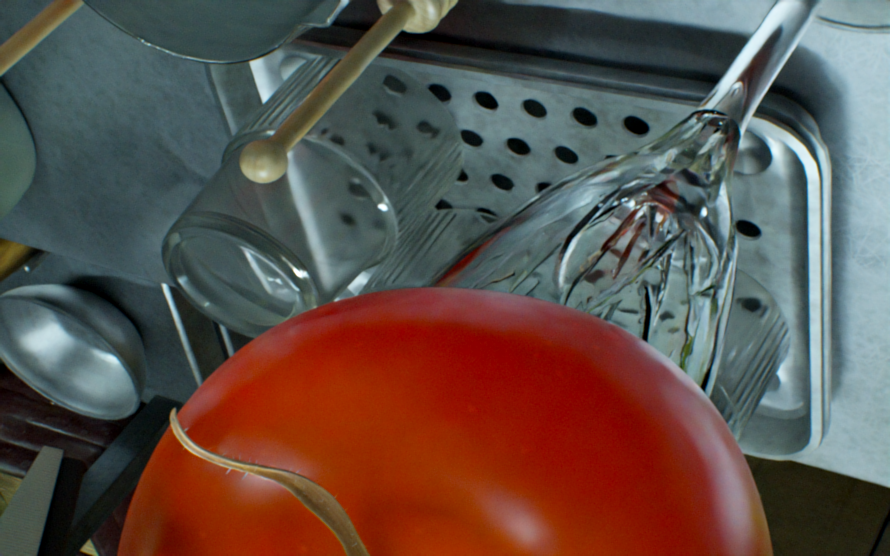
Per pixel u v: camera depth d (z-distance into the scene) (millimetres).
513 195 541
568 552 122
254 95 558
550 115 506
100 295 1401
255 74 554
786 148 471
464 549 123
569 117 503
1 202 655
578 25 483
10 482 1533
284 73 549
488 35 503
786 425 556
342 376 130
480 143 540
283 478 120
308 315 142
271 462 128
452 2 480
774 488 1700
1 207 658
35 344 1463
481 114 520
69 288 1380
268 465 128
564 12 482
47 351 1467
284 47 515
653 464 127
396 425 126
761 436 558
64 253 718
